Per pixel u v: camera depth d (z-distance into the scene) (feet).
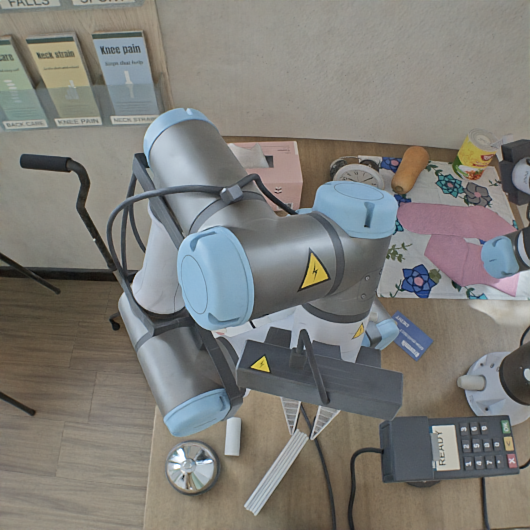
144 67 2.436
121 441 4.202
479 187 2.905
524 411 1.865
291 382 0.945
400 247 2.609
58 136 3.085
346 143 3.088
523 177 2.038
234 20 2.279
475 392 2.032
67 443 4.156
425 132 2.996
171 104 2.794
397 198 2.818
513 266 1.771
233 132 3.082
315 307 1.042
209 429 2.030
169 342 1.352
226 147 0.979
